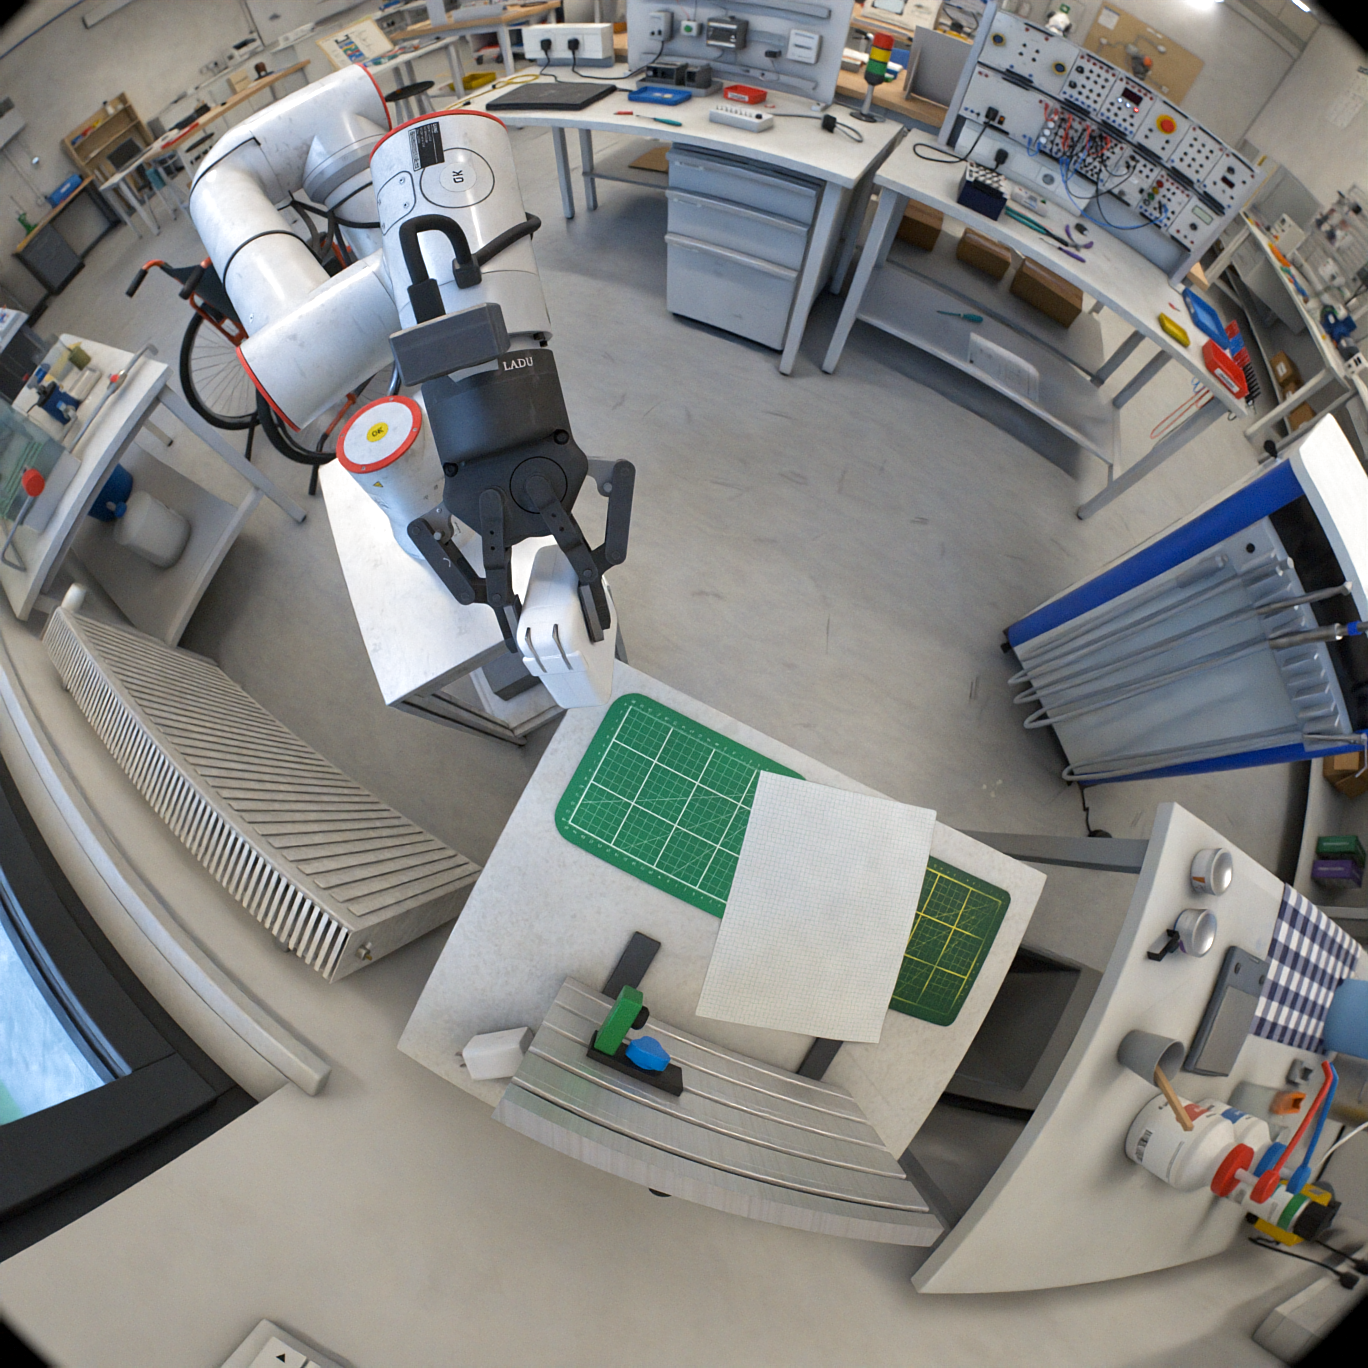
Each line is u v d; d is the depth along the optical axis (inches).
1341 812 44.14
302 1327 4.58
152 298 76.49
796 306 52.84
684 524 58.99
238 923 21.62
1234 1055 13.40
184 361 42.68
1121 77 17.57
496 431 9.13
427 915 31.39
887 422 63.47
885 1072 18.72
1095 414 56.10
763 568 57.94
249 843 22.28
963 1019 19.25
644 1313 10.32
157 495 49.42
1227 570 24.50
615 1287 11.38
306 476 60.53
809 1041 19.16
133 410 28.27
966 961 19.84
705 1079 15.36
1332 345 41.28
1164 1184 12.34
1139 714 37.95
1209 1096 13.64
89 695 23.30
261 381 9.20
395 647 27.02
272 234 9.57
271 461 61.30
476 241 7.40
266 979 19.24
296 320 9.11
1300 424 62.21
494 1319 8.08
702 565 57.87
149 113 71.82
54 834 15.71
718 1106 13.70
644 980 19.79
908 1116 18.08
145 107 67.50
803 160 34.23
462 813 51.33
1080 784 49.60
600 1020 16.80
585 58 41.51
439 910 33.53
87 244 92.75
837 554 58.58
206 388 65.84
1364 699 15.22
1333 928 15.19
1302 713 19.33
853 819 21.34
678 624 56.28
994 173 31.93
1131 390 52.94
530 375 9.07
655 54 37.33
